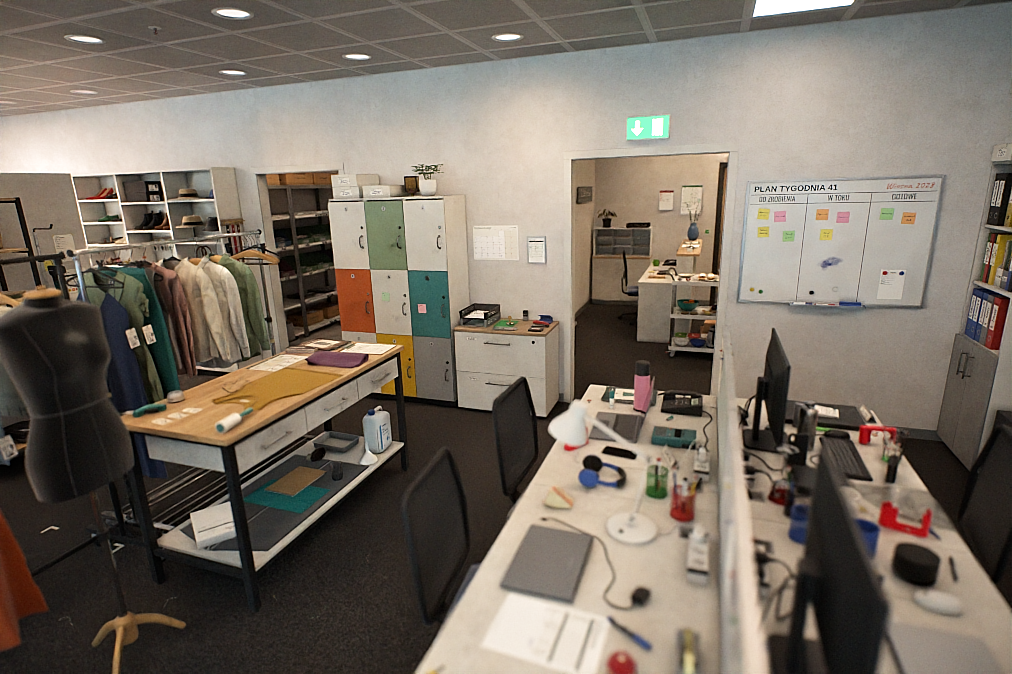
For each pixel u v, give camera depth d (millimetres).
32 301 1926
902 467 2266
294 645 2417
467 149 4747
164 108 5747
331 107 5087
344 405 3149
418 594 1733
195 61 4188
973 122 3552
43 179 4322
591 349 6616
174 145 5828
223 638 2467
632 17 3422
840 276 4019
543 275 4804
